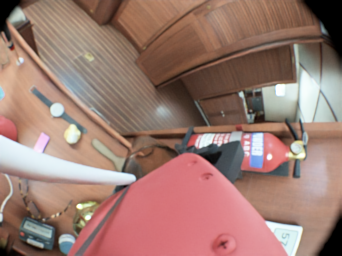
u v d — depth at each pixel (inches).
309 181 4.20
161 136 22.97
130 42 46.17
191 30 27.09
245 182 8.81
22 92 6.17
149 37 40.24
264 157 6.30
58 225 8.19
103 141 13.36
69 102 10.37
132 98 49.55
